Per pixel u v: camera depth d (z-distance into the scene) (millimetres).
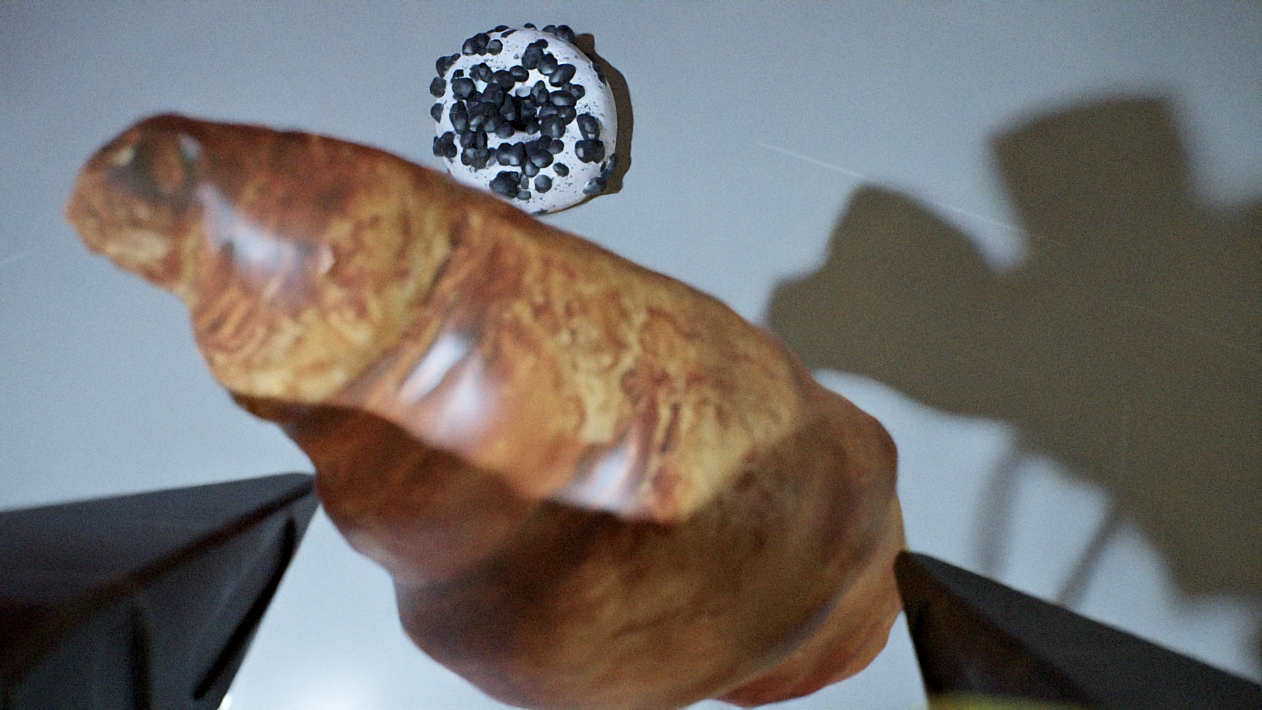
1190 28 422
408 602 103
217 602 84
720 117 409
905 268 397
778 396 94
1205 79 417
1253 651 367
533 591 86
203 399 380
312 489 109
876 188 404
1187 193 406
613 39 416
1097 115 412
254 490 101
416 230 77
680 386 86
